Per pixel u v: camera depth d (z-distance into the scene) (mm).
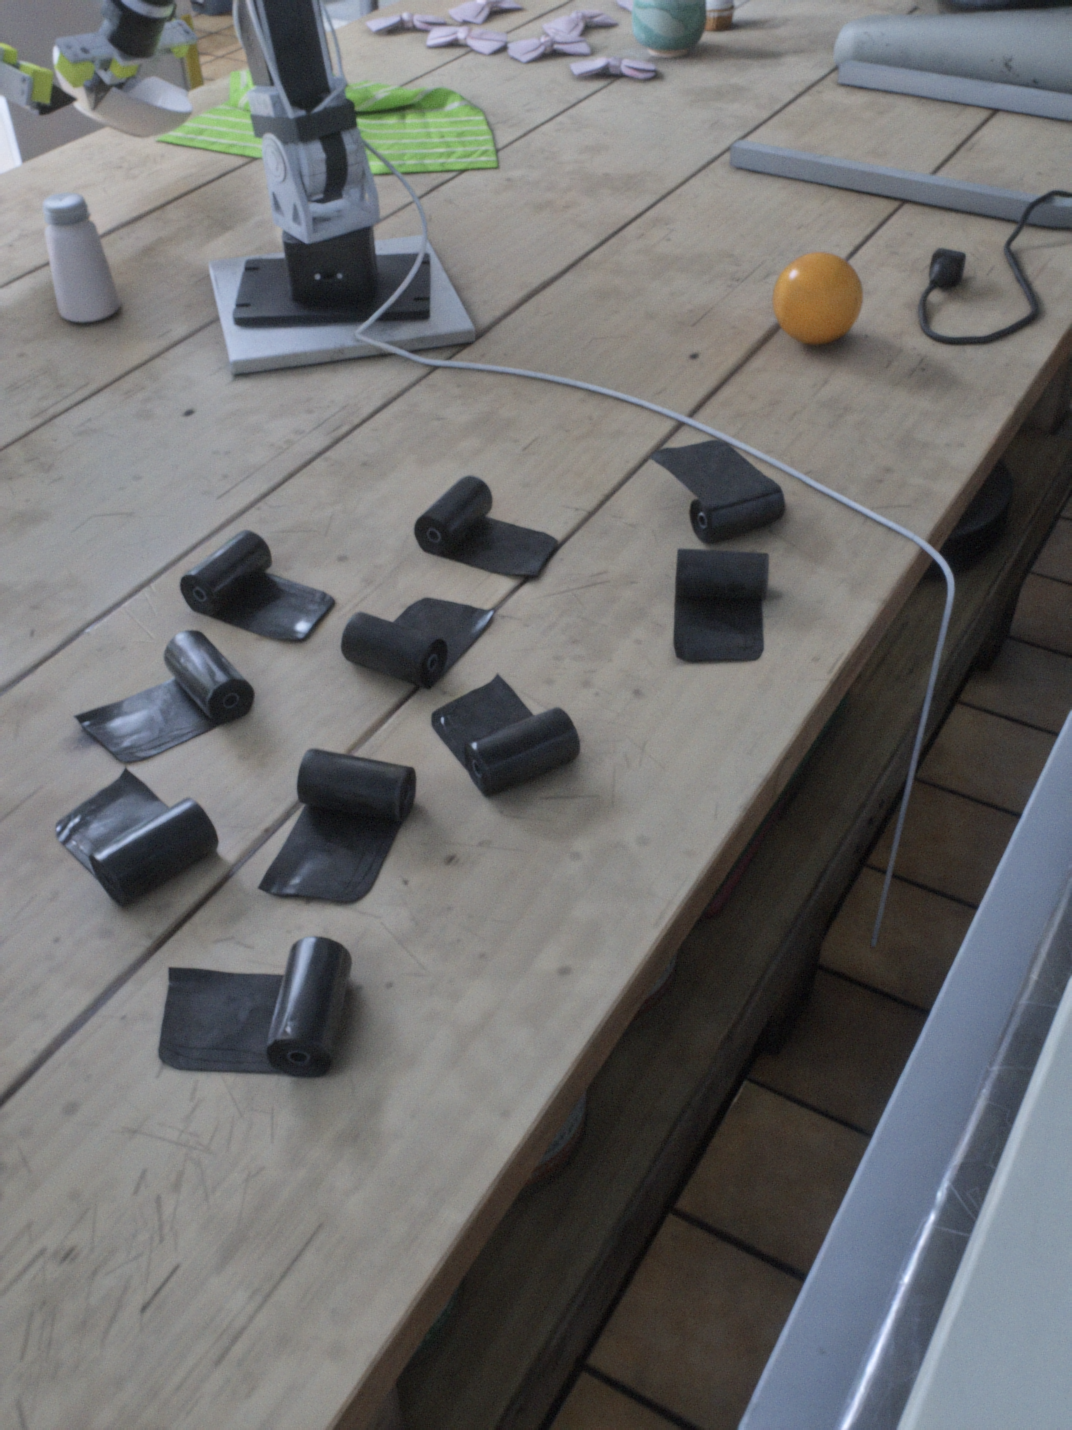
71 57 1344
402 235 1462
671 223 1477
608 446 1140
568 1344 1065
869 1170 437
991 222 1469
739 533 1044
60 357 1267
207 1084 691
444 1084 689
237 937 760
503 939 757
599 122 1711
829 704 928
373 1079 692
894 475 1102
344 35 1991
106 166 1620
